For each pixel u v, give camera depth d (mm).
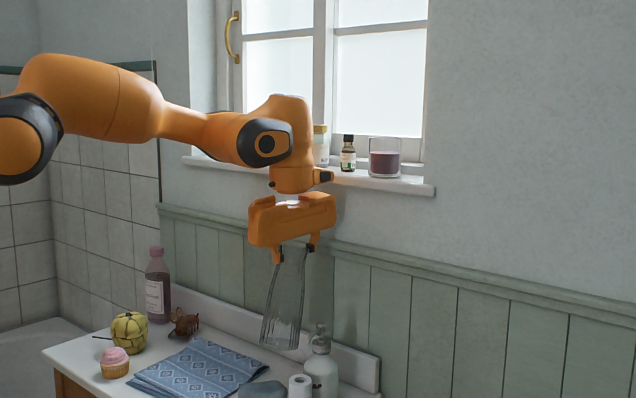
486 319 921
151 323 1395
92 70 704
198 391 1048
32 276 1939
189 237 1435
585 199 806
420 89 1131
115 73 727
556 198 833
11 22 1786
